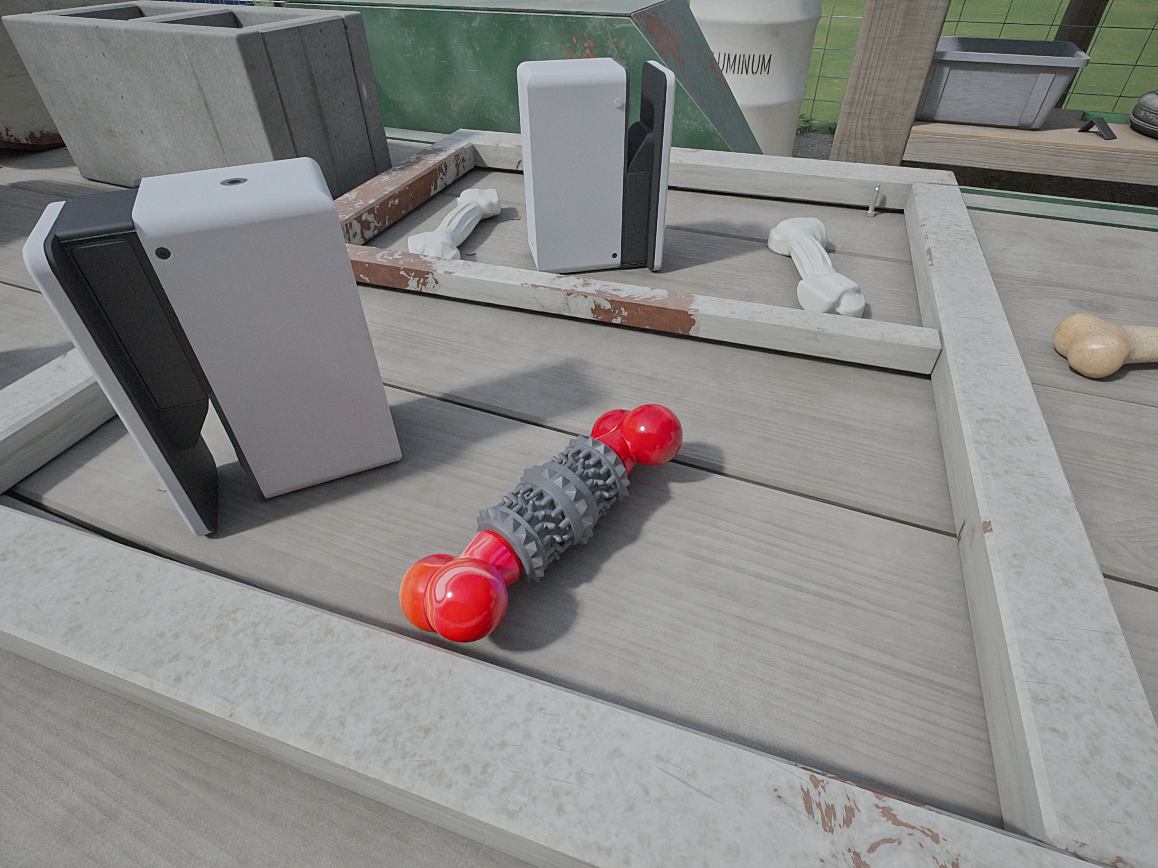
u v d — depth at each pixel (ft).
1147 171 6.324
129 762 0.873
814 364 1.626
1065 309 1.841
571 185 1.853
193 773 0.861
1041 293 1.919
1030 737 0.781
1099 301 1.877
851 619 1.040
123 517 1.231
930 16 2.280
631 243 2.009
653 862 0.678
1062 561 0.982
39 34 2.385
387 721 0.799
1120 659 0.854
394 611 1.060
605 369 1.617
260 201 0.943
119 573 0.982
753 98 7.180
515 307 1.875
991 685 0.903
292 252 0.992
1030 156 6.622
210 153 2.375
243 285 0.990
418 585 0.960
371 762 0.761
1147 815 0.708
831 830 0.700
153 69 2.244
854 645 1.003
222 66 2.104
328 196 0.978
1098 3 7.115
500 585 0.924
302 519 1.223
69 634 0.900
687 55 3.042
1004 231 2.288
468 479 1.305
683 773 0.747
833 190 2.437
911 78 2.410
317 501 1.260
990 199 2.494
